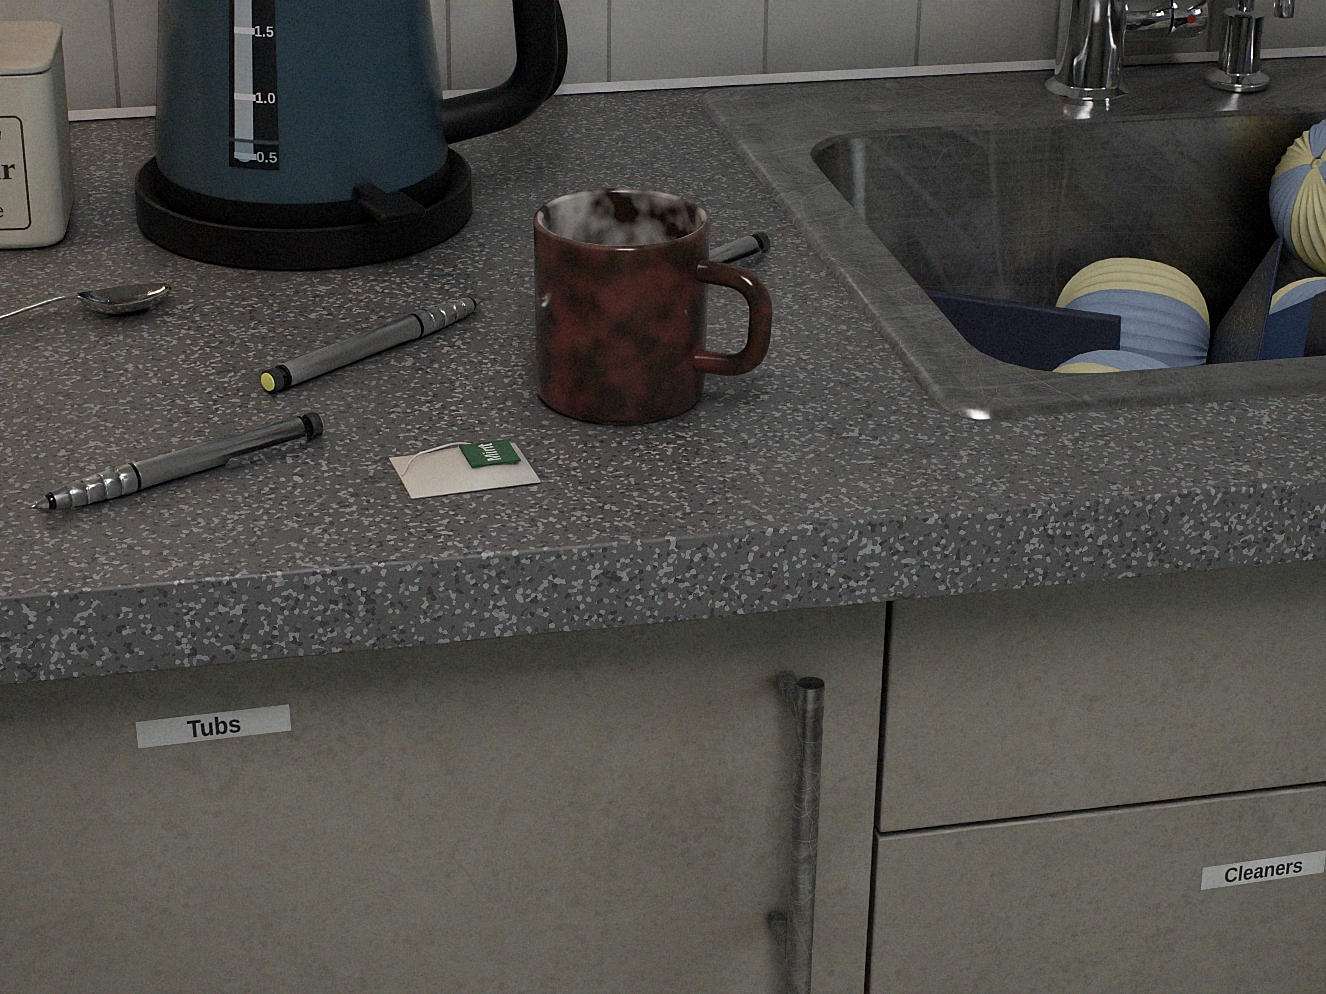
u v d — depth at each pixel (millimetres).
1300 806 1295
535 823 1200
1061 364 1495
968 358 1280
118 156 1538
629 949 1241
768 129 1594
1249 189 1664
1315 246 1600
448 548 1095
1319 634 1253
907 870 1258
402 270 1380
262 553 1088
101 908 1168
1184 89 1682
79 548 1089
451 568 1090
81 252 1396
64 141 1416
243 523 1113
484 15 1627
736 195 1493
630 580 1111
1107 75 1645
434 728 1167
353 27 1351
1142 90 1679
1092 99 1644
